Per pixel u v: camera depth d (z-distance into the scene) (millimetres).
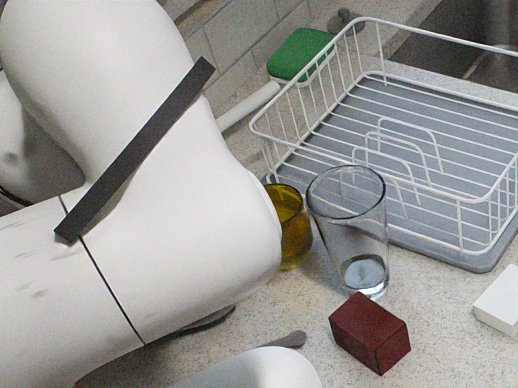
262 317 952
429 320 930
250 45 1238
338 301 959
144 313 372
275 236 396
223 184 375
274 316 951
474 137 1129
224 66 1202
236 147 1156
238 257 381
